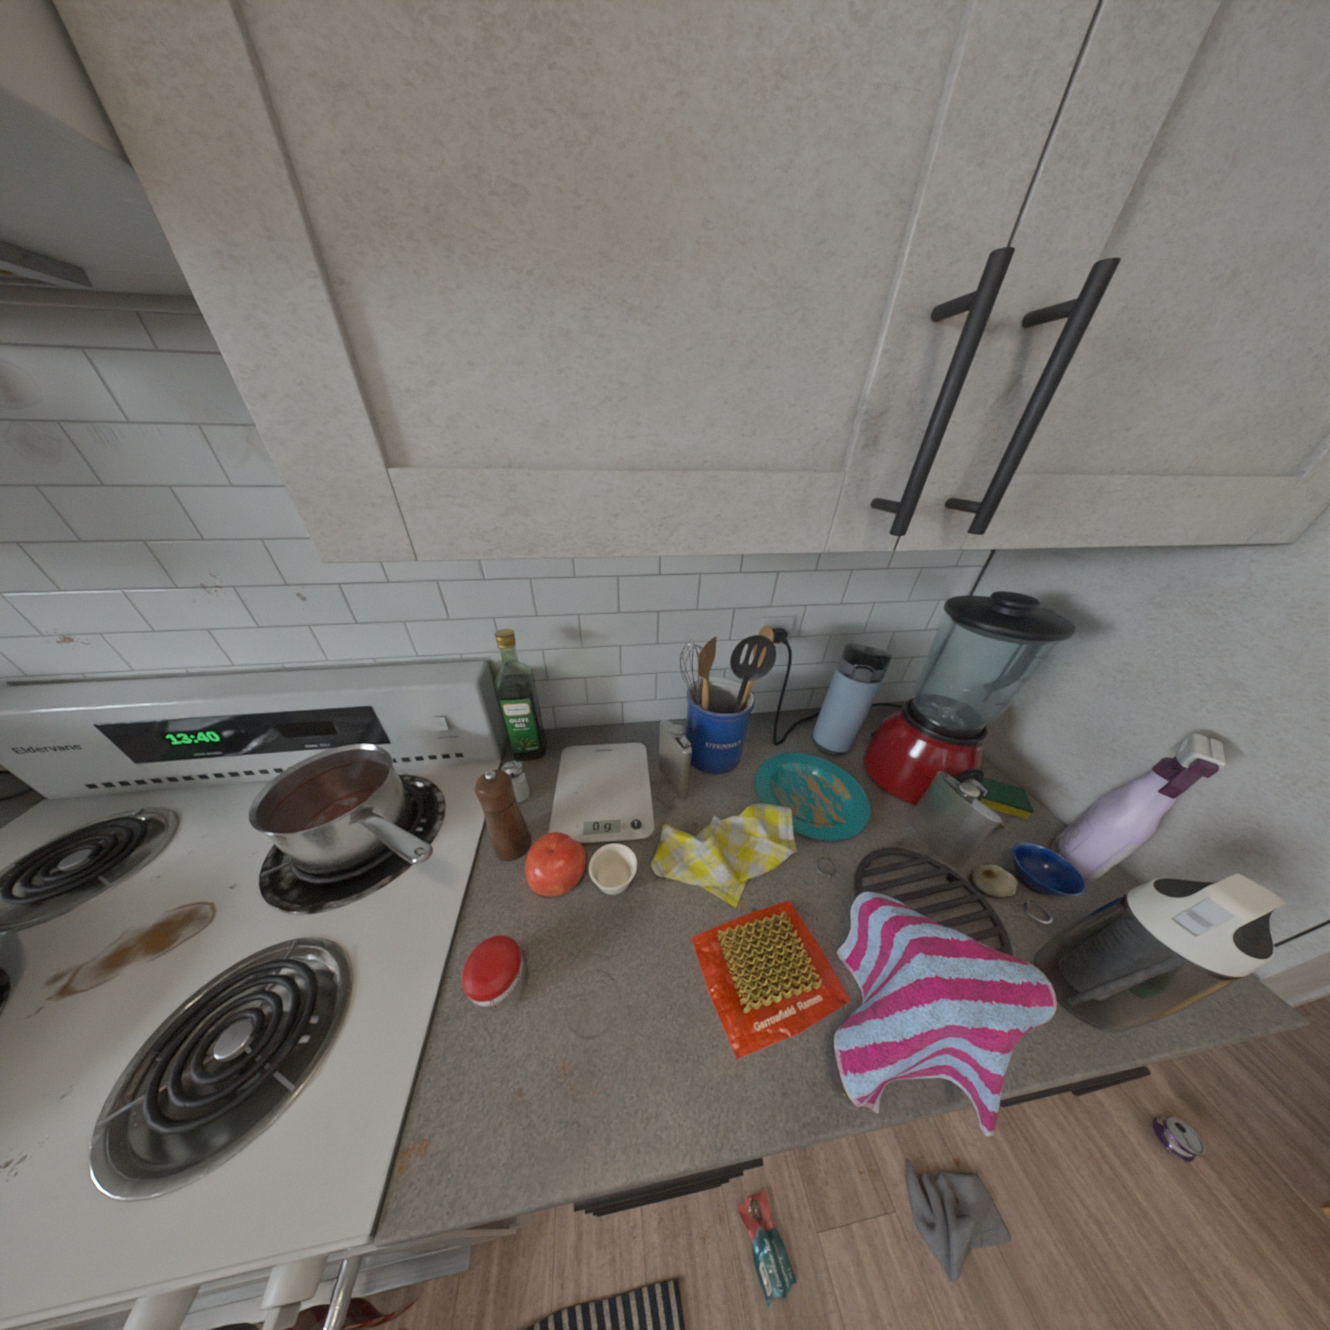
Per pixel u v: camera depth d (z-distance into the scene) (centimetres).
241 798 65.7
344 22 17.4
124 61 16.7
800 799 67.5
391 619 64.8
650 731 83.3
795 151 21.5
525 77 18.9
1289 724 43.0
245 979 44.8
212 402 46.6
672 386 26.7
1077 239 24.8
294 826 57.1
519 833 55.5
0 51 14.5
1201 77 22.1
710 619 73.7
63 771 62.3
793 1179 84.5
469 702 66.0
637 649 75.2
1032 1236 78.9
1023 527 36.1
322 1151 33.6
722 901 52.8
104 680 64.5
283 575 58.6
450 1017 41.7
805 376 27.5
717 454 29.6
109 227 27.1
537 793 68.2
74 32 16.2
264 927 48.7
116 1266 28.8
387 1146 33.9
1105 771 59.3
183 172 18.5
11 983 43.3
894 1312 71.7
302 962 44.5
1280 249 27.3
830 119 21.0
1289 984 60.4
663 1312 70.8
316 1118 35.2
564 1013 42.2
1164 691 52.5
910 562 73.0
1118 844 50.6
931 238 23.7
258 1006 41.5
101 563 54.3
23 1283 28.2
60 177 21.8
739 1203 81.7
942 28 19.8
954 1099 37.1
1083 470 34.6
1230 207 25.6
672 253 23.0
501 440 27.1
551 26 18.2
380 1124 34.9
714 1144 34.5
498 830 53.0
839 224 23.4
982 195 23.0
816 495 31.6
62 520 50.9
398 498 27.5
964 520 34.8
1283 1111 94.4
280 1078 36.9
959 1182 82.6
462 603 65.0
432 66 18.3
